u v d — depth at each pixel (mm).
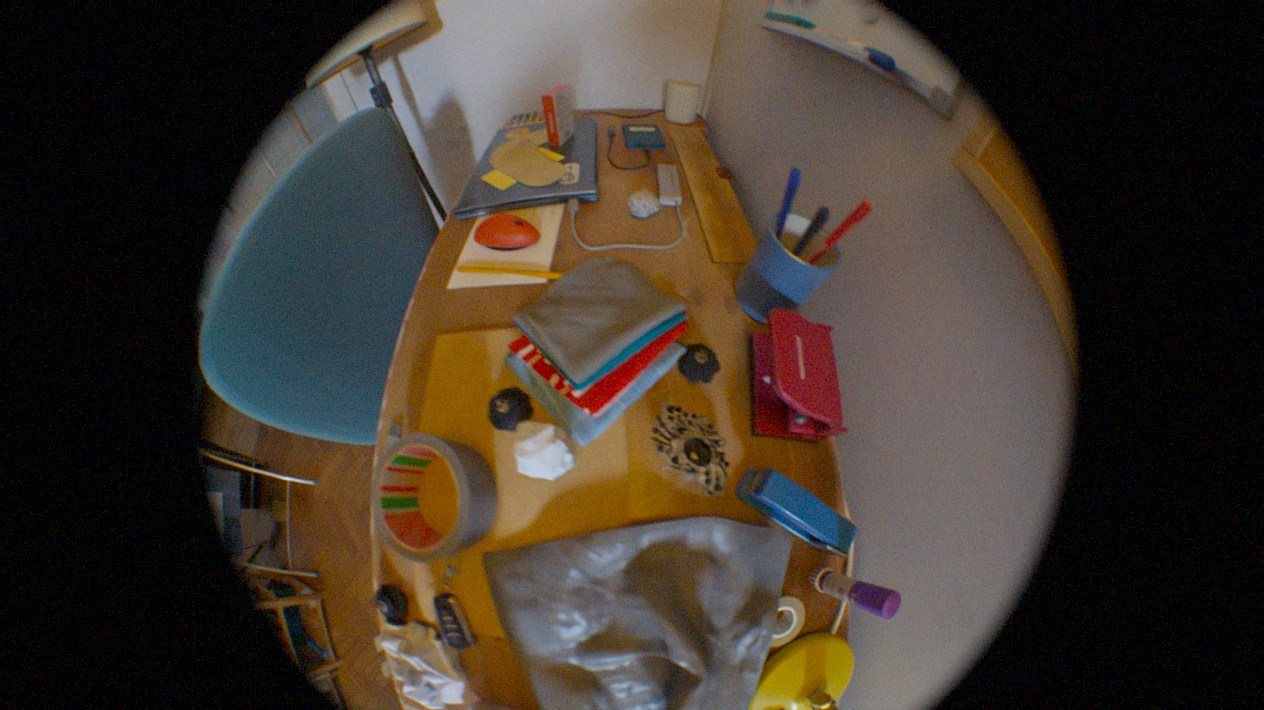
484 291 291
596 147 394
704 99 497
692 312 291
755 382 252
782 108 263
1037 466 51
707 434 228
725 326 286
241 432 753
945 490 126
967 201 88
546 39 337
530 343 257
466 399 239
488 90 426
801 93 217
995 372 92
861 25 77
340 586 625
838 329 259
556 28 316
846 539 176
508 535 199
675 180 364
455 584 178
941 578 106
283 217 97
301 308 138
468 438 226
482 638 165
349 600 610
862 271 214
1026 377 66
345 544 708
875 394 211
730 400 257
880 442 202
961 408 120
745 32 258
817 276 206
